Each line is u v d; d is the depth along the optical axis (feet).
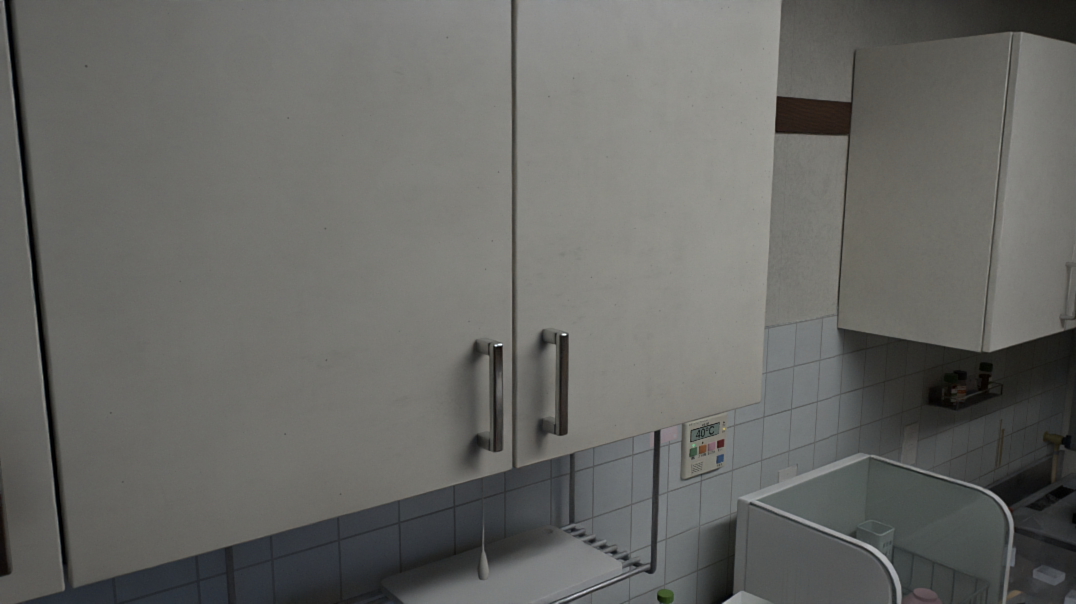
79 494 2.202
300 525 2.606
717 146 3.547
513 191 2.944
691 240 3.530
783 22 5.545
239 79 2.304
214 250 2.327
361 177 2.567
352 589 4.103
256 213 2.385
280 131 2.394
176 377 2.312
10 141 1.999
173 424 2.325
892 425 7.178
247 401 2.446
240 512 2.480
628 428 3.454
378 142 2.586
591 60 3.060
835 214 6.225
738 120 3.607
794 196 5.885
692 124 3.434
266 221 2.406
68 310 2.126
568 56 2.992
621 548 5.263
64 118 2.061
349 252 2.578
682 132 3.405
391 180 2.631
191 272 2.298
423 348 2.791
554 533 4.593
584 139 3.092
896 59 5.826
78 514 2.207
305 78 2.417
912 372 7.262
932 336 5.829
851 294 6.292
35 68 2.009
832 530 4.905
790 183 5.836
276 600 3.862
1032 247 5.714
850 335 6.569
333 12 2.441
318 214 2.499
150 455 2.299
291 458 2.556
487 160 2.842
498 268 2.934
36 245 2.067
